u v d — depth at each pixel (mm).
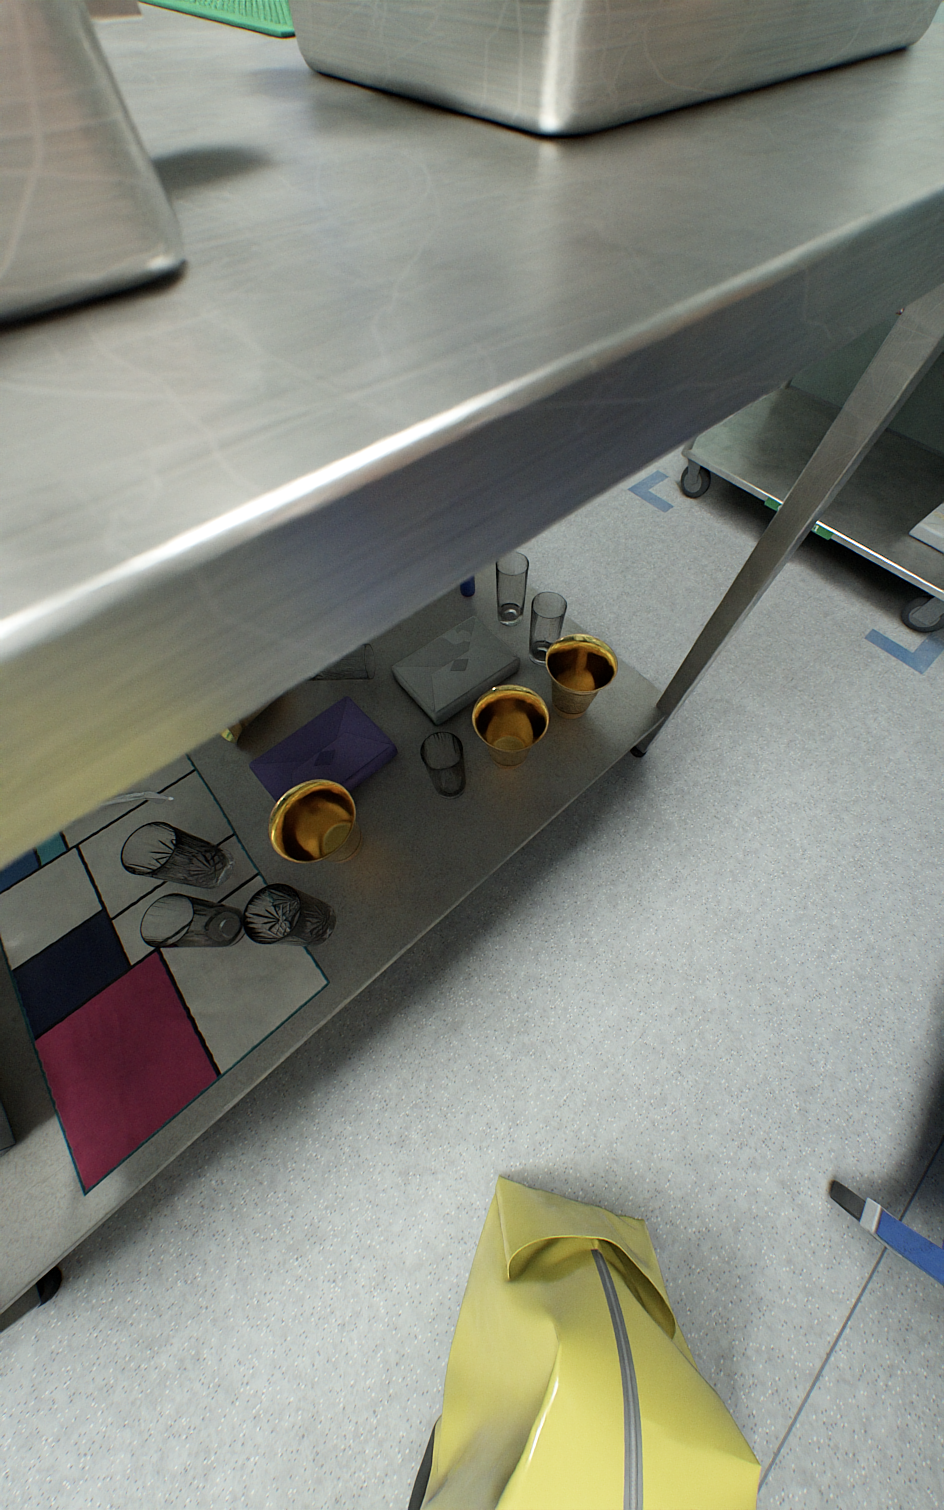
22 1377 598
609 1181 686
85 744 75
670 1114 723
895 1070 749
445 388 85
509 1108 727
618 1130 714
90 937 662
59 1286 636
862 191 136
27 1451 570
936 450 1364
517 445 94
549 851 918
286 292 104
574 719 831
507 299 102
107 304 101
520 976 814
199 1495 554
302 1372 600
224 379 86
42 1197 533
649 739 927
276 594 80
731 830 937
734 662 1136
